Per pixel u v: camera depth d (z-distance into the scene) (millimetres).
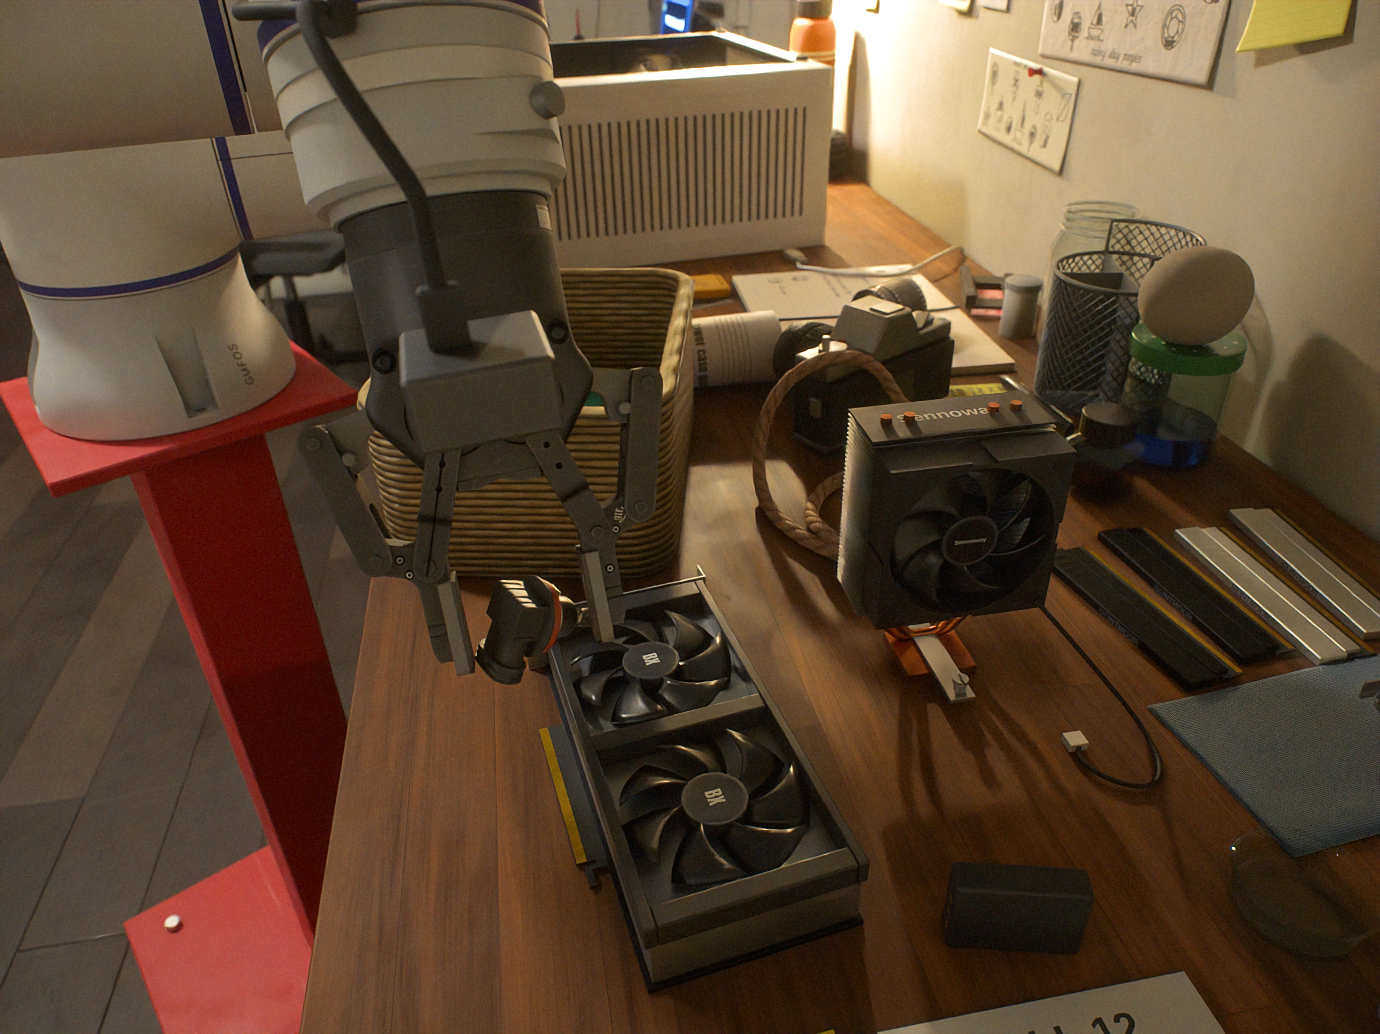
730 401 840
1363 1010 371
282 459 2357
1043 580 496
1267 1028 366
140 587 1918
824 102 1124
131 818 1424
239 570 876
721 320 839
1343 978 382
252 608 899
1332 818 443
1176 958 391
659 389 369
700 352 826
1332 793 457
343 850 447
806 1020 373
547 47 344
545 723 513
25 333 3134
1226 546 623
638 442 370
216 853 1366
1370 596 575
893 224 1285
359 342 2991
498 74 316
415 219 256
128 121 407
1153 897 415
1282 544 623
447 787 477
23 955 1238
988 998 379
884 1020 372
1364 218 635
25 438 751
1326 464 690
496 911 417
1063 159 971
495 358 268
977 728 502
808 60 1158
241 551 870
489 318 296
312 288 3360
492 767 488
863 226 1280
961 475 484
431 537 359
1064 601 590
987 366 870
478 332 287
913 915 410
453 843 448
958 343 911
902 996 380
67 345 722
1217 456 736
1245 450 743
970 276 1045
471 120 312
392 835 453
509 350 272
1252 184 728
